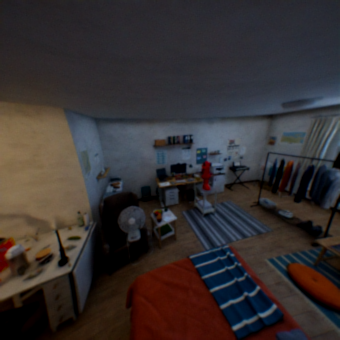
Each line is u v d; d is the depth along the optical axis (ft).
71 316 5.866
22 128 5.885
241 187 16.345
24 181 6.414
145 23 1.213
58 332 5.885
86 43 1.496
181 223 10.508
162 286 4.960
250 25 1.336
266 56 1.921
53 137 6.195
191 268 5.461
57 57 1.823
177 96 3.688
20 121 5.816
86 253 6.325
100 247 8.267
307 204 13.151
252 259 7.935
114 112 7.114
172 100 4.197
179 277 5.193
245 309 4.481
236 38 1.472
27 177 6.395
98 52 1.630
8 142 5.916
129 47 1.513
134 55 1.655
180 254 8.105
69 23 1.276
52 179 6.657
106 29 1.293
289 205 12.904
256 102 5.713
